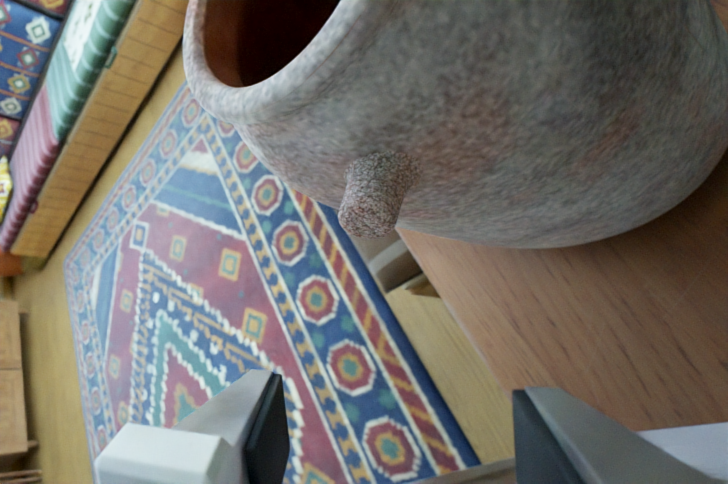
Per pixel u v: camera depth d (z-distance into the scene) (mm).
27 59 2630
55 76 2517
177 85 2181
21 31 2496
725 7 223
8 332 3522
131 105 2384
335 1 226
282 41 227
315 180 168
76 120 2421
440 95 126
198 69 171
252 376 102
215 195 1819
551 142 137
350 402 1216
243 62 204
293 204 1468
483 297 297
